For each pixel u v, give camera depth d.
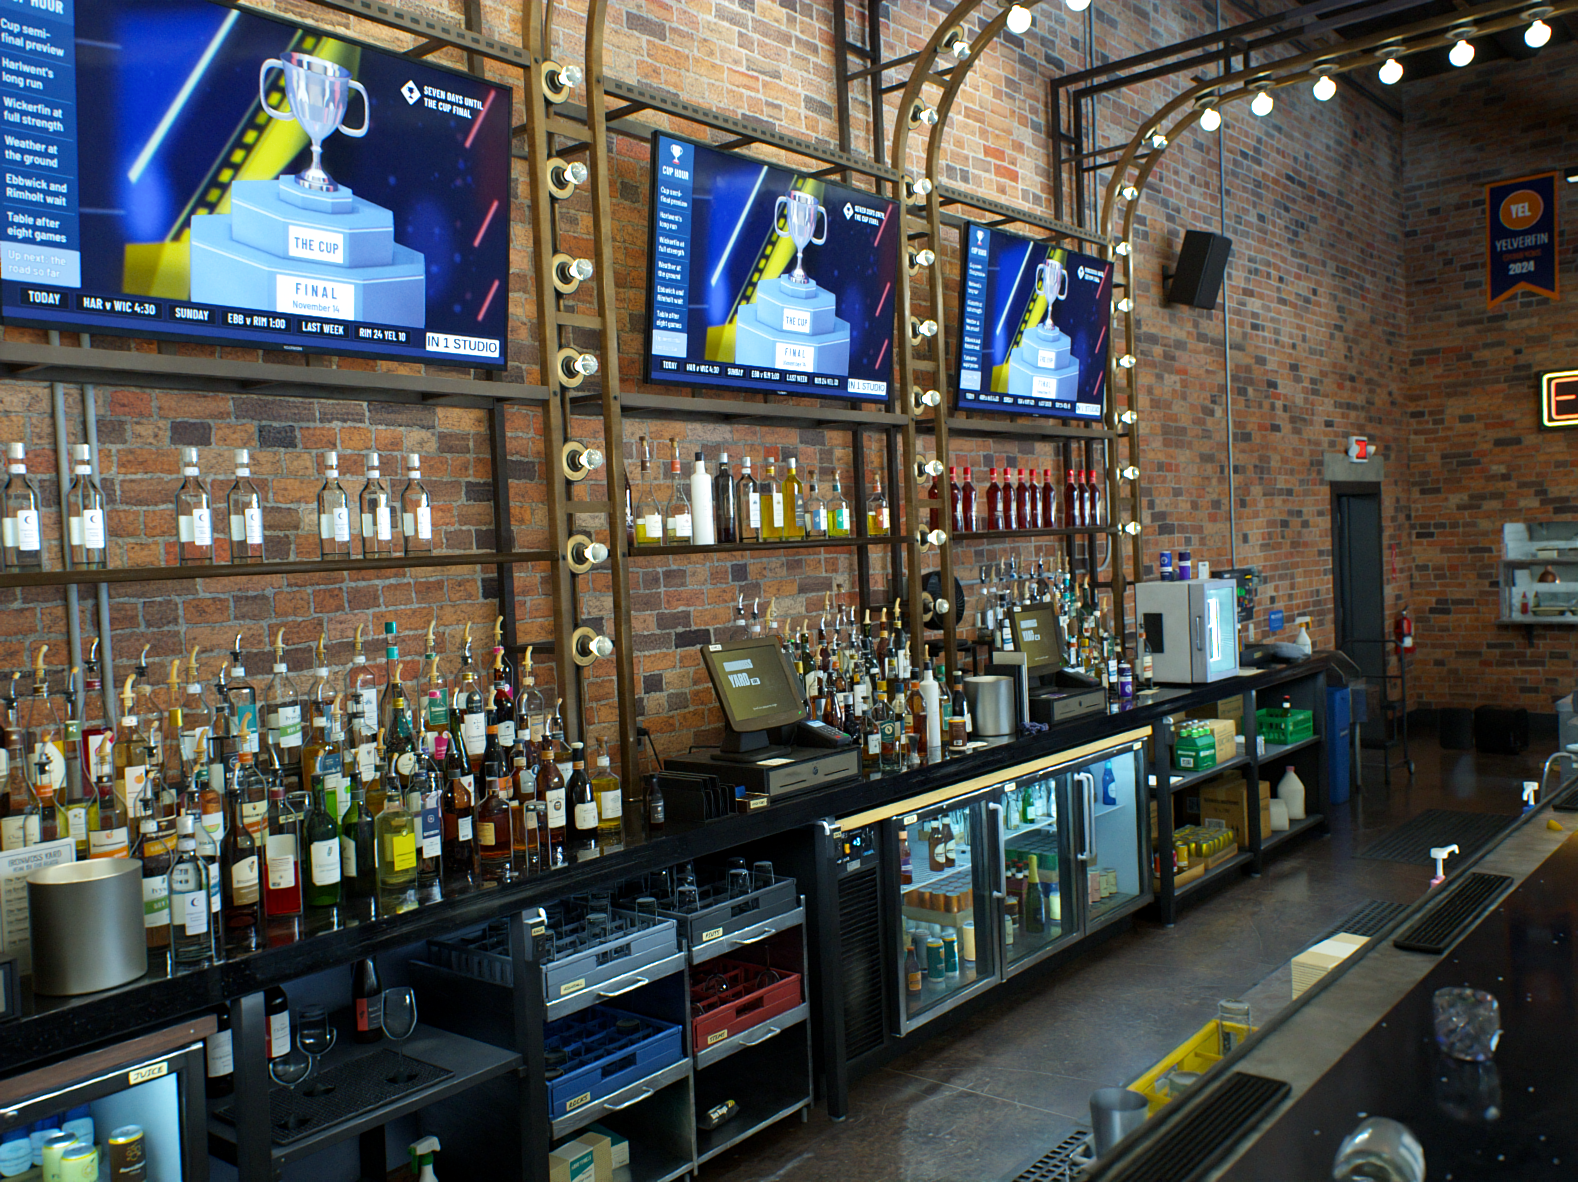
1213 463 8.711
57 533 3.281
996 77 6.681
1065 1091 4.534
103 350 3.050
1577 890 2.832
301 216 3.396
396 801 3.319
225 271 3.262
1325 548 10.337
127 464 3.409
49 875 2.712
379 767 3.452
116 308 3.080
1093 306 6.630
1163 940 6.132
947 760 4.813
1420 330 11.939
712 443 5.066
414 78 3.600
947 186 5.730
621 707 4.273
